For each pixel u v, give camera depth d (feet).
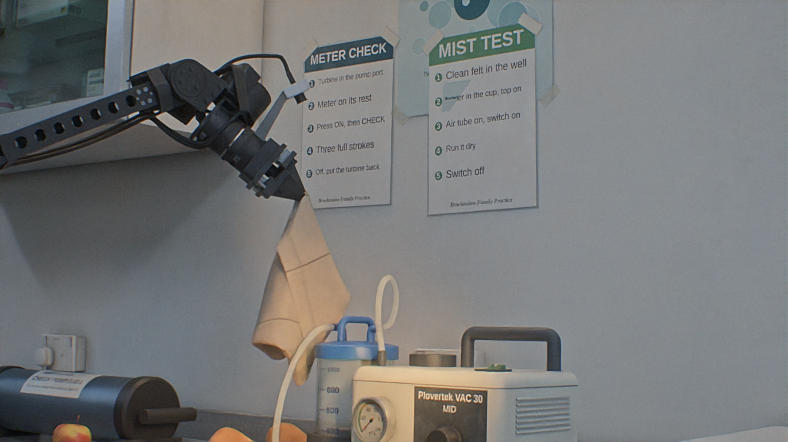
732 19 5.261
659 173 5.431
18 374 6.868
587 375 5.579
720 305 5.191
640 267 5.453
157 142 7.054
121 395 6.137
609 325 5.529
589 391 5.565
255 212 7.061
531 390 4.525
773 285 5.045
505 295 5.906
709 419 5.176
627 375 5.448
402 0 6.476
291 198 5.371
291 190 5.357
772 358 5.019
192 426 7.171
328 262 5.418
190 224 7.417
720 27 5.295
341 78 6.709
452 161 6.172
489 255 5.986
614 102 5.609
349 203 6.593
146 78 5.110
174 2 6.602
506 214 5.942
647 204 5.457
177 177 7.532
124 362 7.717
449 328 6.104
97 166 8.070
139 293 7.676
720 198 5.232
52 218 8.352
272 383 6.859
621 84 5.592
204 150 7.392
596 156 5.647
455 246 6.123
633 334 5.447
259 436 6.809
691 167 5.333
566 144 5.757
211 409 7.163
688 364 5.262
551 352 4.737
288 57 6.997
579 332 5.626
